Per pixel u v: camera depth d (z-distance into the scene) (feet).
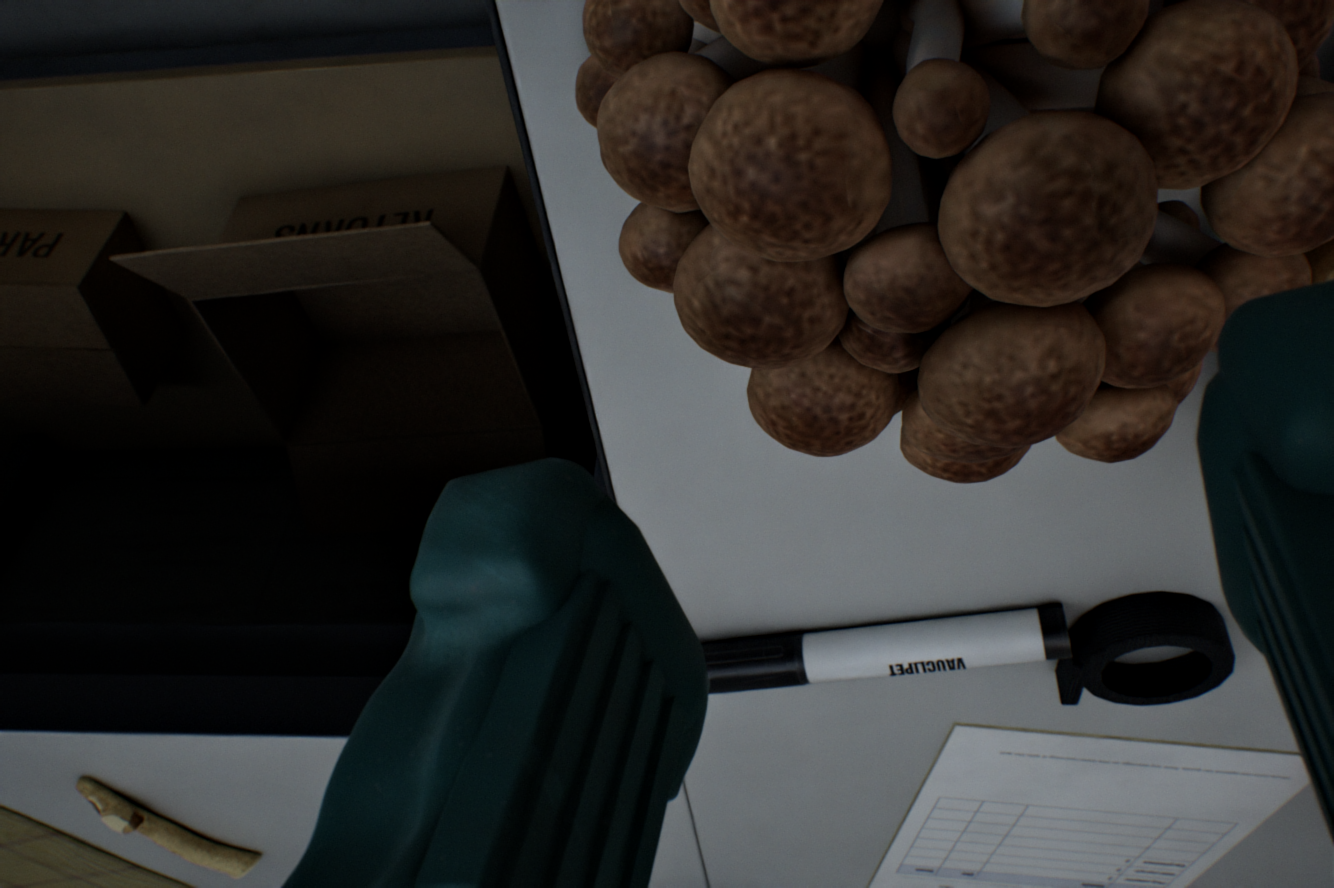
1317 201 0.436
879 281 0.456
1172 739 1.391
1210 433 0.255
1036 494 1.044
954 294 0.458
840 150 0.410
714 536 1.135
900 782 1.547
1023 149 0.396
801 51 0.422
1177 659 1.243
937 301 0.457
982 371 0.453
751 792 1.611
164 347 4.195
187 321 4.311
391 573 4.419
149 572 4.570
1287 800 1.489
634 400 0.987
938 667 1.189
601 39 0.514
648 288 0.884
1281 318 0.238
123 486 4.915
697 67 0.460
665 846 1.797
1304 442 0.224
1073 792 1.520
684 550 1.158
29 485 4.813
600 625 0.299
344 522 4.071
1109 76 0.419
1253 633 0.279
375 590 4.373
